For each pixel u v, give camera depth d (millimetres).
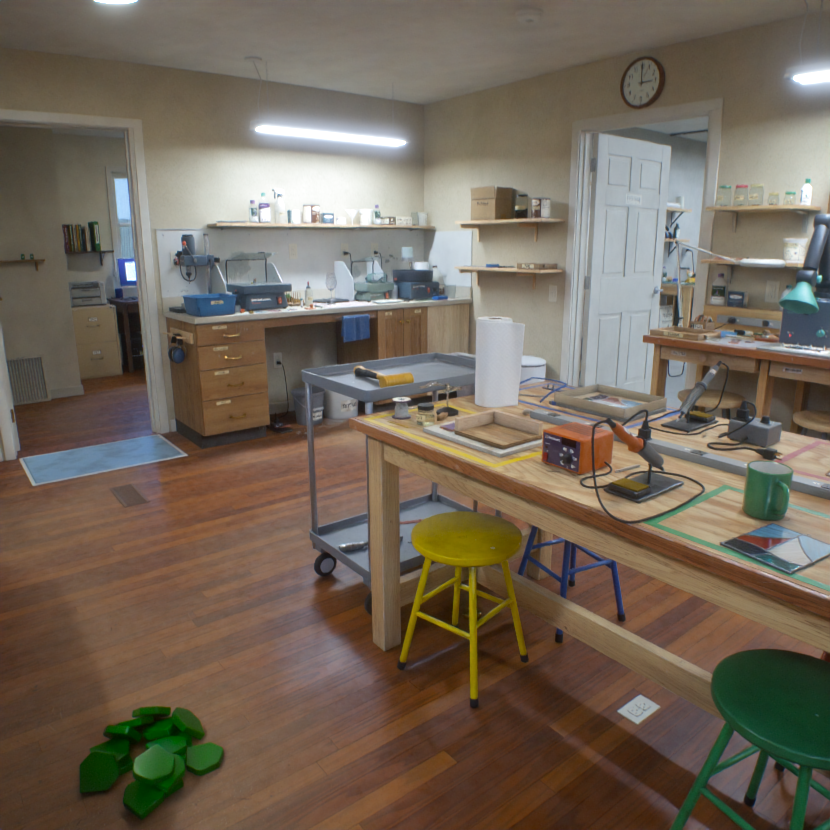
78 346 6331
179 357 4111
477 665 2040
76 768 1602
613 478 1455
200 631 2215
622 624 2255
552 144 4401
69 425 4765
